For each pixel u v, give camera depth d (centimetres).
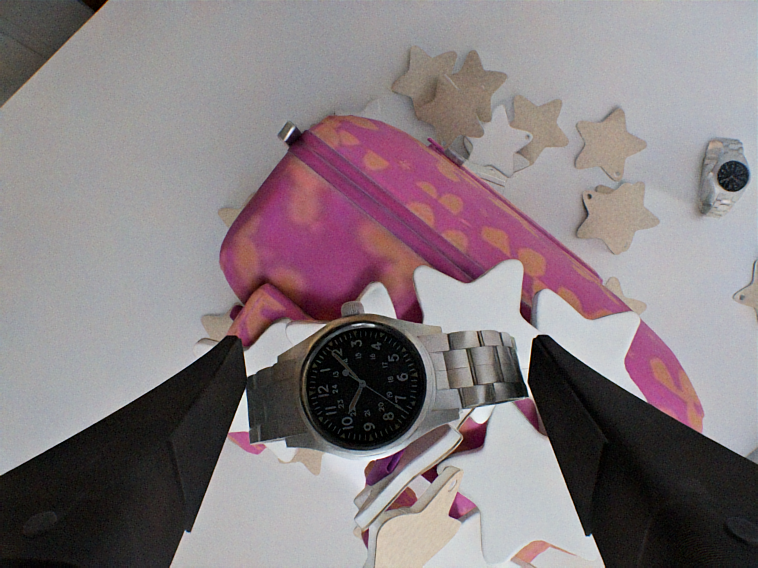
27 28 105.1
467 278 26.1
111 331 62.8
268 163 60.5
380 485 21.0
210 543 63.3
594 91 57.6
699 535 7.6
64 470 9.1
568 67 57.6
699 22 56.4
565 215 58.4
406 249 26.0
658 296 58.1
